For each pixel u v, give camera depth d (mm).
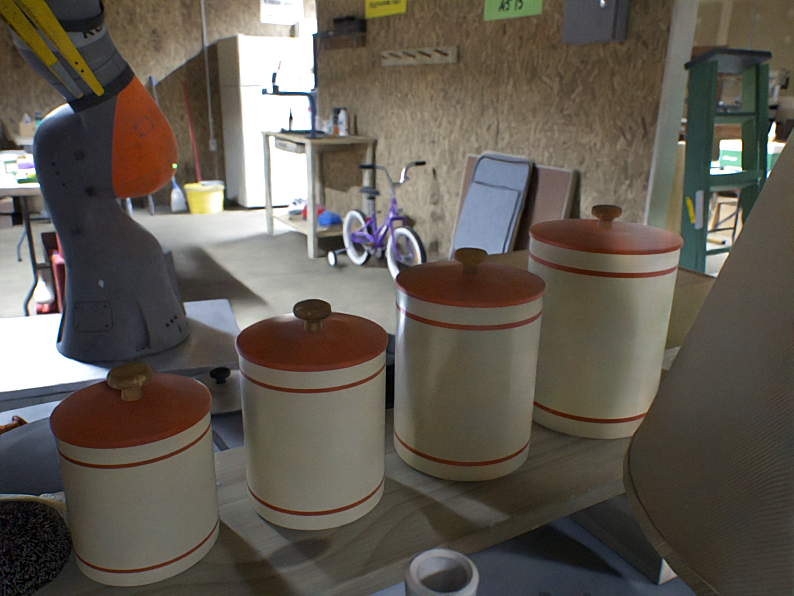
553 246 575
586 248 553
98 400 419
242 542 460
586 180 3086
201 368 1149
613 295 559
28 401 1063
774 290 276
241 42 6072
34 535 418
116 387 408
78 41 977
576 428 604
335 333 472
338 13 5008
